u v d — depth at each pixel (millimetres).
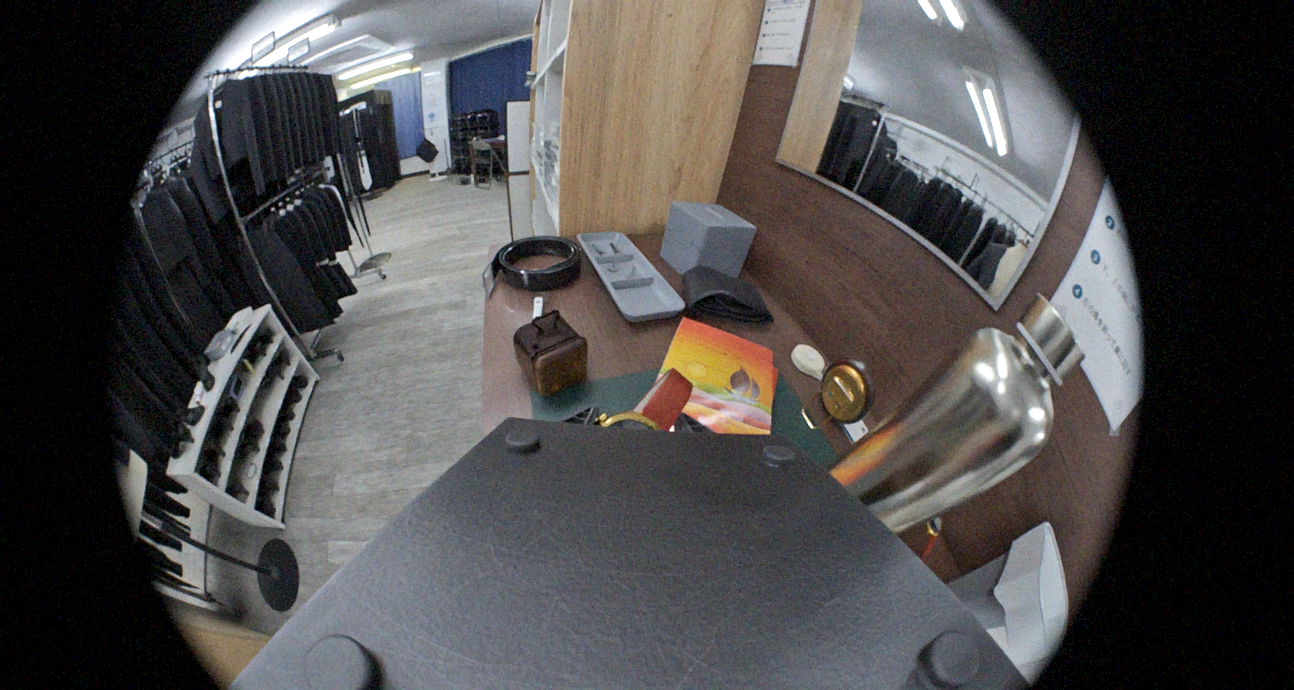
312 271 921
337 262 1198
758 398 297
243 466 519
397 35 1193
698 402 284
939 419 94
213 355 434
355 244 2280
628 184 518
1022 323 53
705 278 399
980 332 79
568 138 415
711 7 250
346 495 820
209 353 414
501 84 3021
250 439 549
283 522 614
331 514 743
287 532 597
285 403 915
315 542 636
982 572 102
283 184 843
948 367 96
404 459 1000
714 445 53
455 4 987
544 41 659
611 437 54
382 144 3206
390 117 3276
